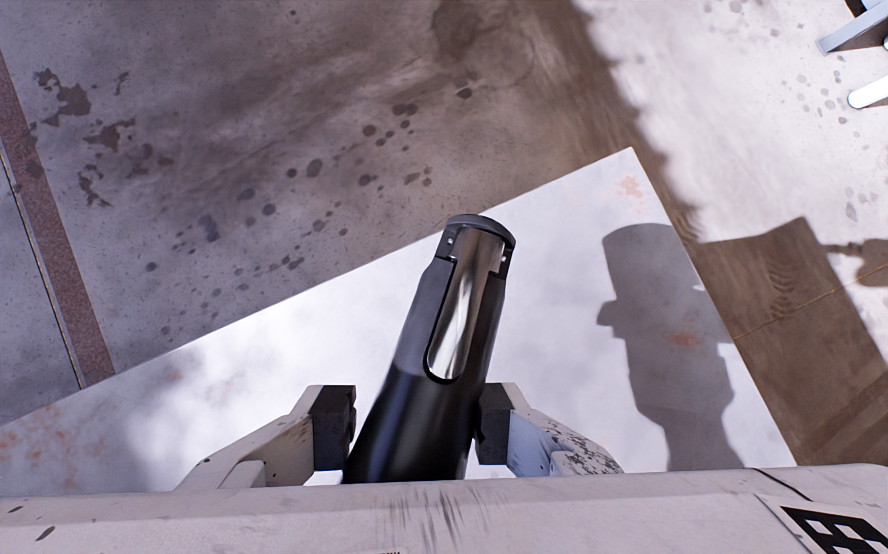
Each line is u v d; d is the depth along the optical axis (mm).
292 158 1081
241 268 1045
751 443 205
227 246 1051
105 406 202
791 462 204
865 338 1049
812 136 1110
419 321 93
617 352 209
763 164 1099
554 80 1117
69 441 200
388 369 92
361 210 1067
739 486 51
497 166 1087
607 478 53
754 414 206
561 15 1137
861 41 1145
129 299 1032
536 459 78
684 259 215
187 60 1108
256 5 1129
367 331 208
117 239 1049
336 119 1095
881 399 1032
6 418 994
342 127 1093
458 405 83
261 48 1115
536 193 218
